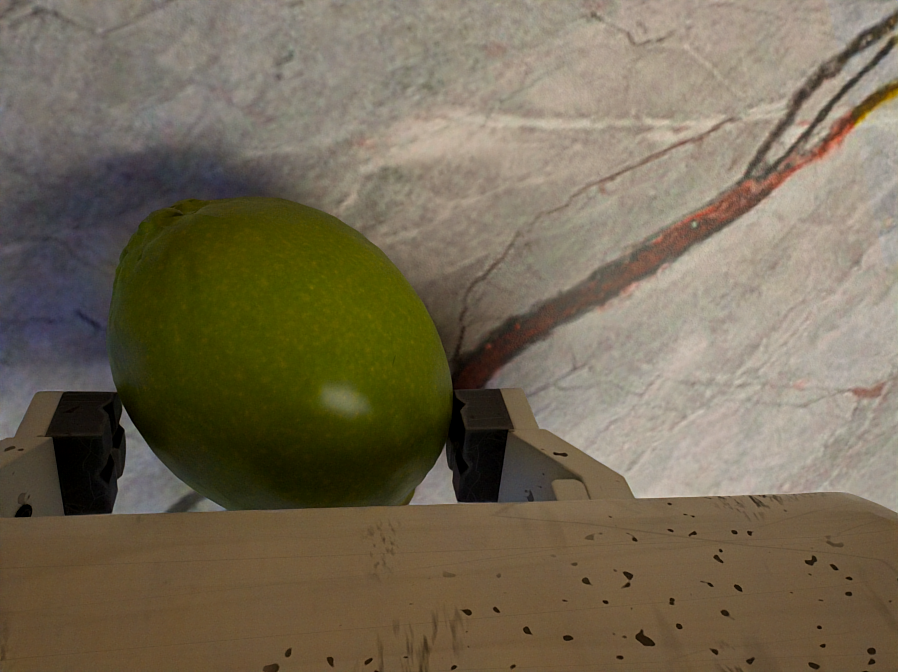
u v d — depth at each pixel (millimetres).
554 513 132
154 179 188
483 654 107
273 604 111
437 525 127
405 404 152
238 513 126
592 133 208
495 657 107
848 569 126
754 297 229
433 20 193
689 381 230
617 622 114
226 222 151
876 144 226
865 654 113
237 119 189
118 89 182
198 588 112
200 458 148
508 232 209
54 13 176
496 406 173
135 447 201
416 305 162
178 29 182
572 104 205
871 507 139
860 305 237
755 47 212
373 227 201
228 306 142
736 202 221
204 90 186
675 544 128
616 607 116
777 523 134
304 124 192
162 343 144
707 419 235
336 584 115
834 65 218
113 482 163
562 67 203
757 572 124
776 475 244
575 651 109
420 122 198
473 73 198
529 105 203
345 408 145
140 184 187
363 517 127
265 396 142
